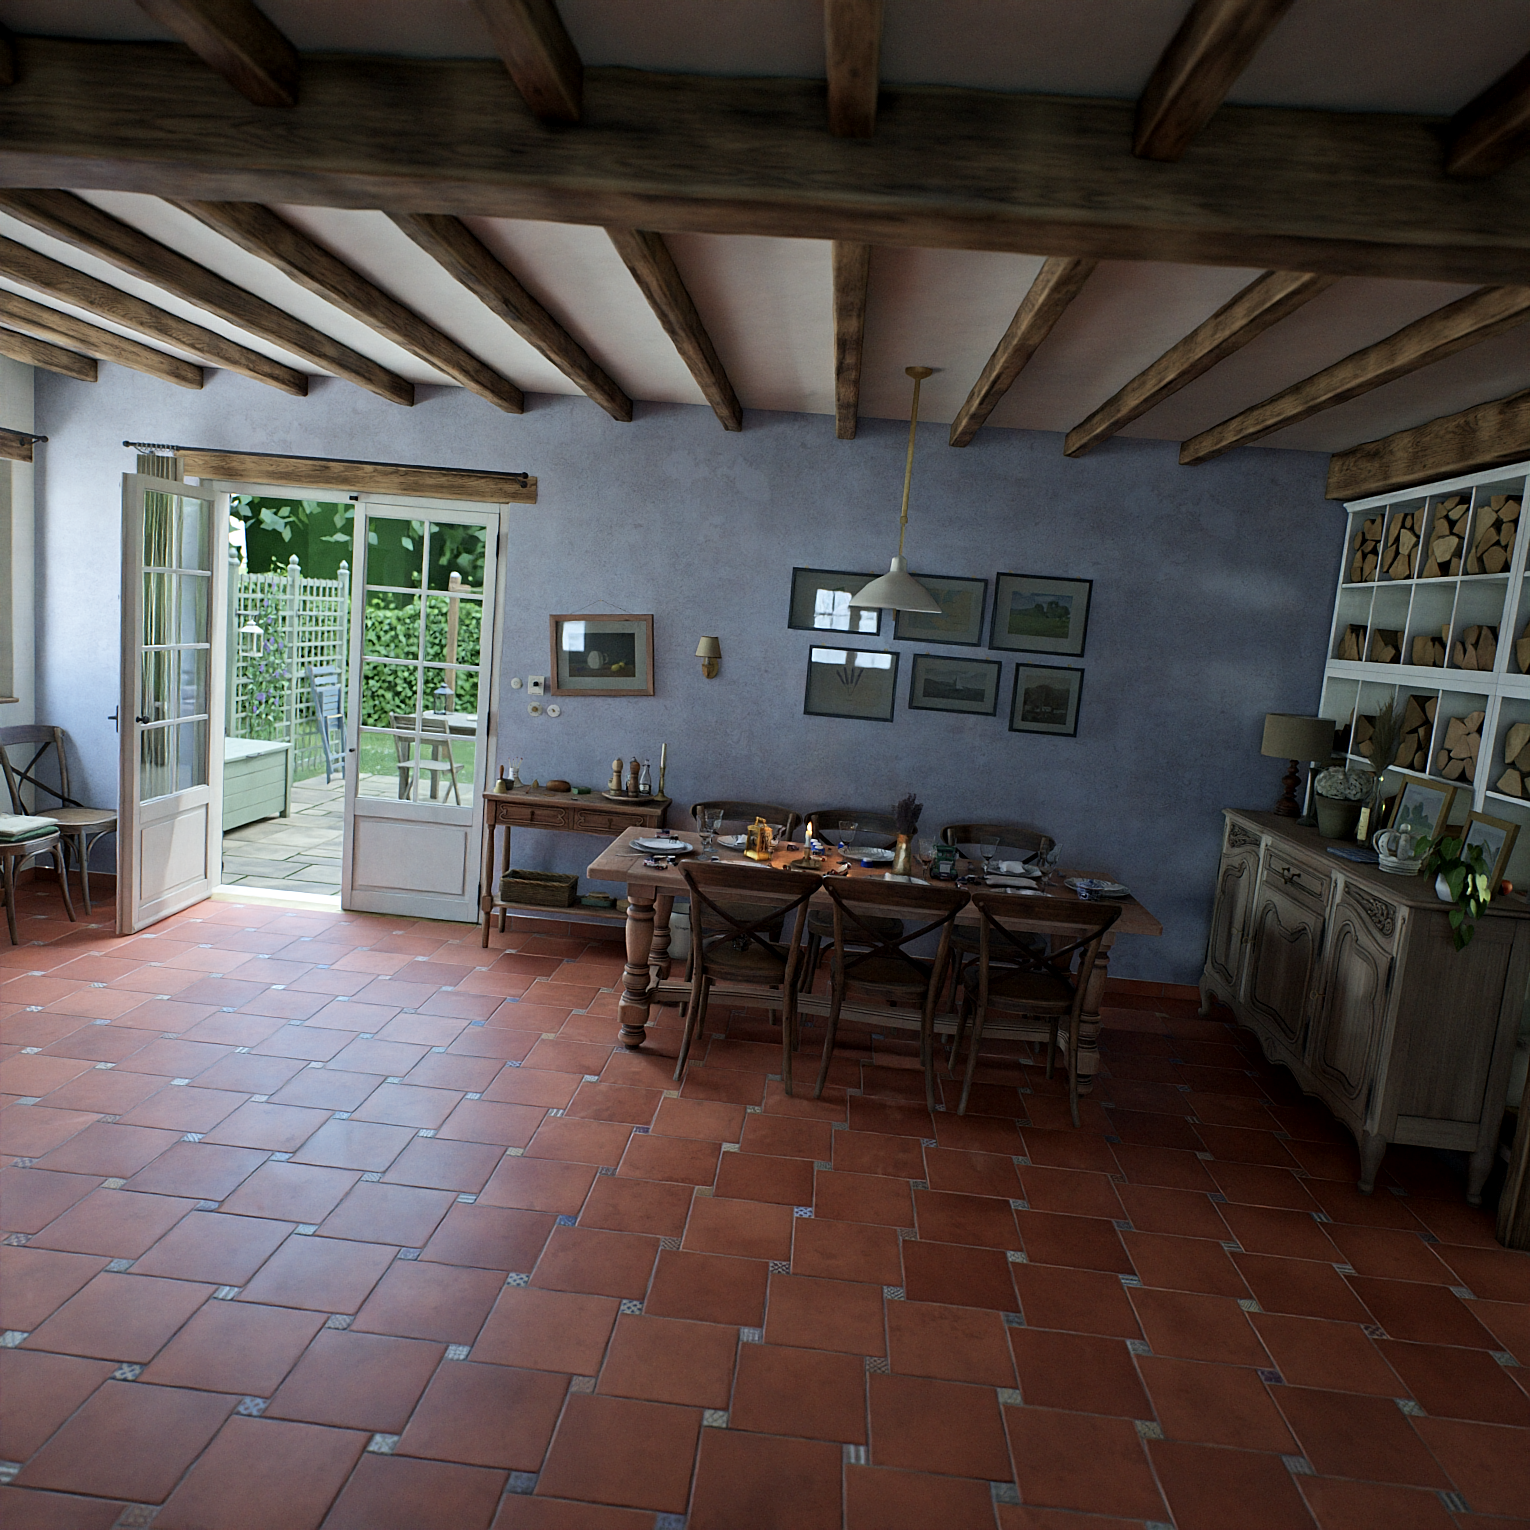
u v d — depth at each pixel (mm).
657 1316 2930
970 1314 3052
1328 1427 2724
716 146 2168
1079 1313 3100
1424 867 4299
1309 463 5564
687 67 2156
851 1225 3449
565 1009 5044
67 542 6054
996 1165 3919
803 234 2359
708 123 2166
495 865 6120
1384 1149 3890
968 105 2123
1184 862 5859
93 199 3267
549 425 5797
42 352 5516
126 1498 2219
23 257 3815
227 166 2245
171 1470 2296
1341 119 2083
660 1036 4824
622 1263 3149
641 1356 2767
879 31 1761
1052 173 2131
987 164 2136
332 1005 4856
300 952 5497
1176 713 5765
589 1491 2335
